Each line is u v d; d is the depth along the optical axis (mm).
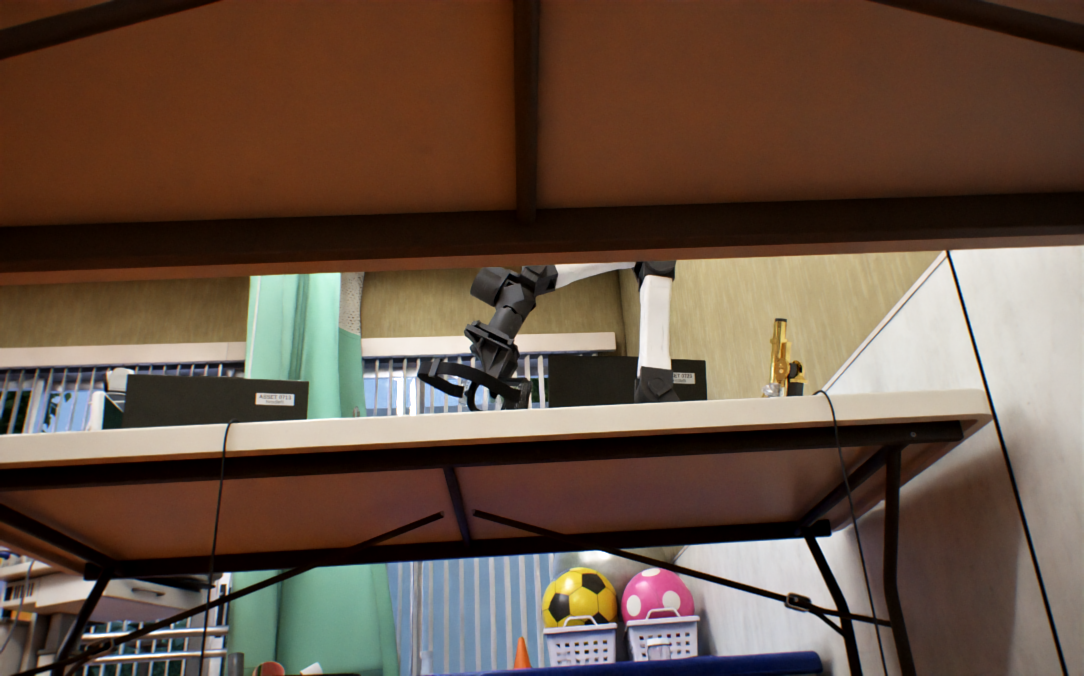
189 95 607
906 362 1677
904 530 1702
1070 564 1219
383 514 1631
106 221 734
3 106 603
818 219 770
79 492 1386
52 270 731
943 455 1475
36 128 626
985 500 1423
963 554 1493
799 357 2265
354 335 4704
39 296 4878
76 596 2437
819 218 770
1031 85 659
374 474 1409
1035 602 1299
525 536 1870
